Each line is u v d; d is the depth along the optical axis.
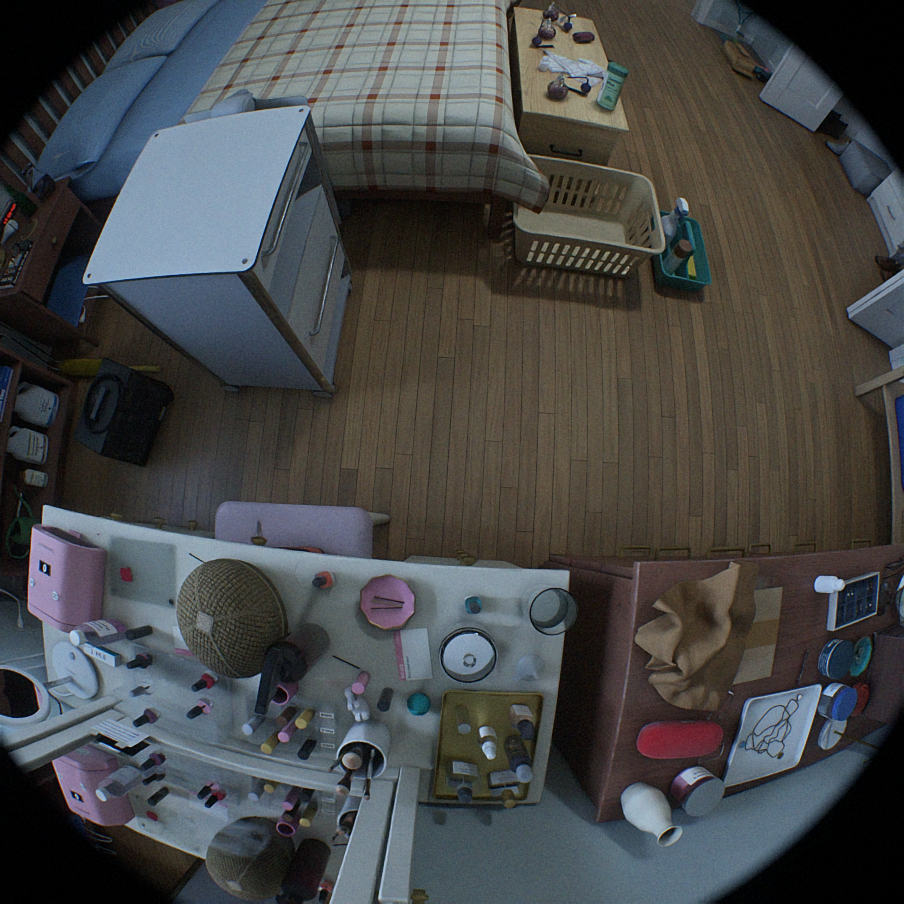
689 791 0.540
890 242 1.810
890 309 1.460
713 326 1.681
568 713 0.941
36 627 1.099
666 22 2.196
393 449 1.581
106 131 1.129
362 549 1.087
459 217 1.748
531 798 0.694
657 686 0.634
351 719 0.724
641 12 2.207
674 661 0.580
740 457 1.586
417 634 0.754
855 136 2.032
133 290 0.828
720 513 1.548
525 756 0.626
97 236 1.524
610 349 1.653
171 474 1.557
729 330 1.681
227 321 1.001
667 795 0.600
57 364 1.637
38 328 1.382
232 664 0.603
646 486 1.565
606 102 1.311
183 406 1.602
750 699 0.617
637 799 0.549
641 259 1.526
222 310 0.942
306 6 1.342
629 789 0.593
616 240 1.737
